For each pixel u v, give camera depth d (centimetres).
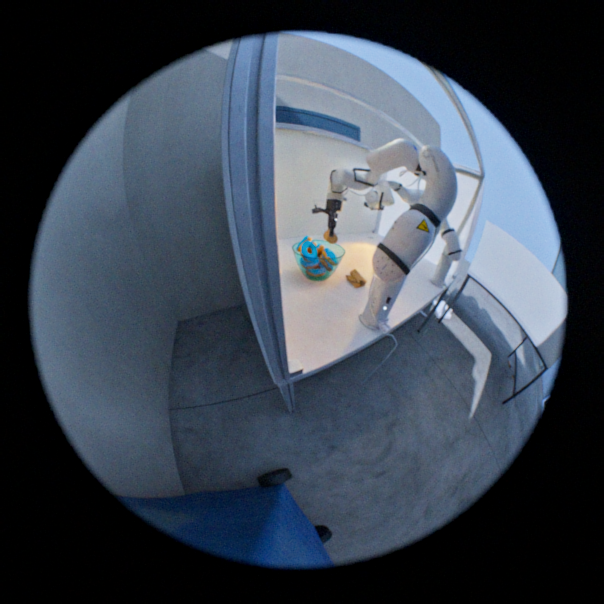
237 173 8.9
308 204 116.0
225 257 133.2
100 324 34.9
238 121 5.6
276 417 84.1
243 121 5.7
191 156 62.8
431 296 66.3
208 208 98.8
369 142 96.8
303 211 118.7
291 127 63.1
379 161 27.9
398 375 102.8
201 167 73.5
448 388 80.0
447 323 142.3
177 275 119.7
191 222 99.0
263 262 16.1
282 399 94.8
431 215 19.4
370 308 46.8
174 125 33.8
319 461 59.0
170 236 96.0
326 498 35.8
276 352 28.2
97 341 29.7
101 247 35.9
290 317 55.9
